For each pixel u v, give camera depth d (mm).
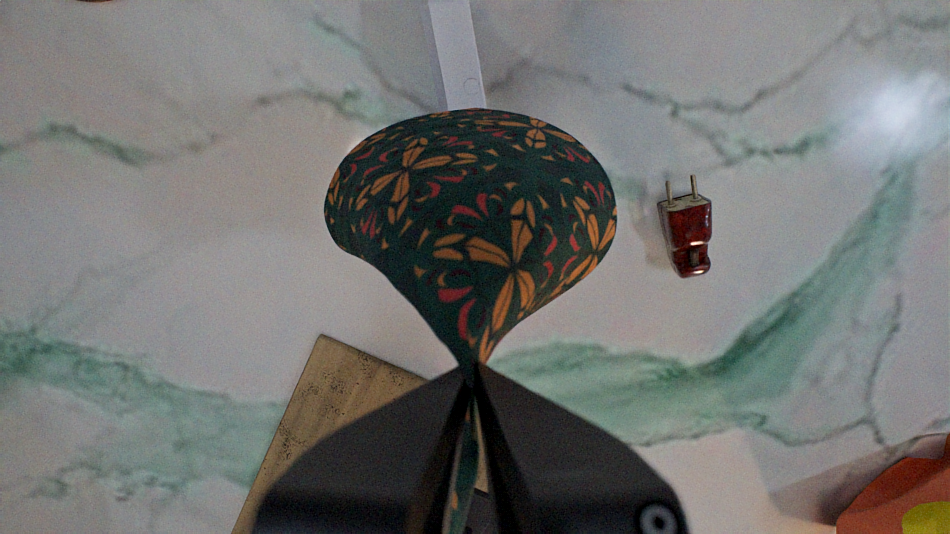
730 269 455
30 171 432
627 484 73
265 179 432
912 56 396
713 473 528
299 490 70
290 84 407
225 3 388
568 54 398
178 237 450
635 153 422
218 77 406
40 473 536
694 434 513
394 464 79
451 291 146
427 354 486
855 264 452
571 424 95
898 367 485
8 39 398
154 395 504
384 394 489
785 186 430
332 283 463
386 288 464
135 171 431
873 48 394
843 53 396
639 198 434
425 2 387
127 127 419
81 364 493
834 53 396
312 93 409
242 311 473
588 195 222
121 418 513
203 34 395
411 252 168
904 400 497
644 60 398
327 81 406
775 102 408
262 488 528
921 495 478
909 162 422
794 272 455
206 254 455
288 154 425
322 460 79
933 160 422
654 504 68
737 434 512
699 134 416
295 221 444
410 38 395
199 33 395
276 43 397
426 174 201
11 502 549
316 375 483
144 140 422
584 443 87
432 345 482
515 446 86
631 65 400
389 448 85
